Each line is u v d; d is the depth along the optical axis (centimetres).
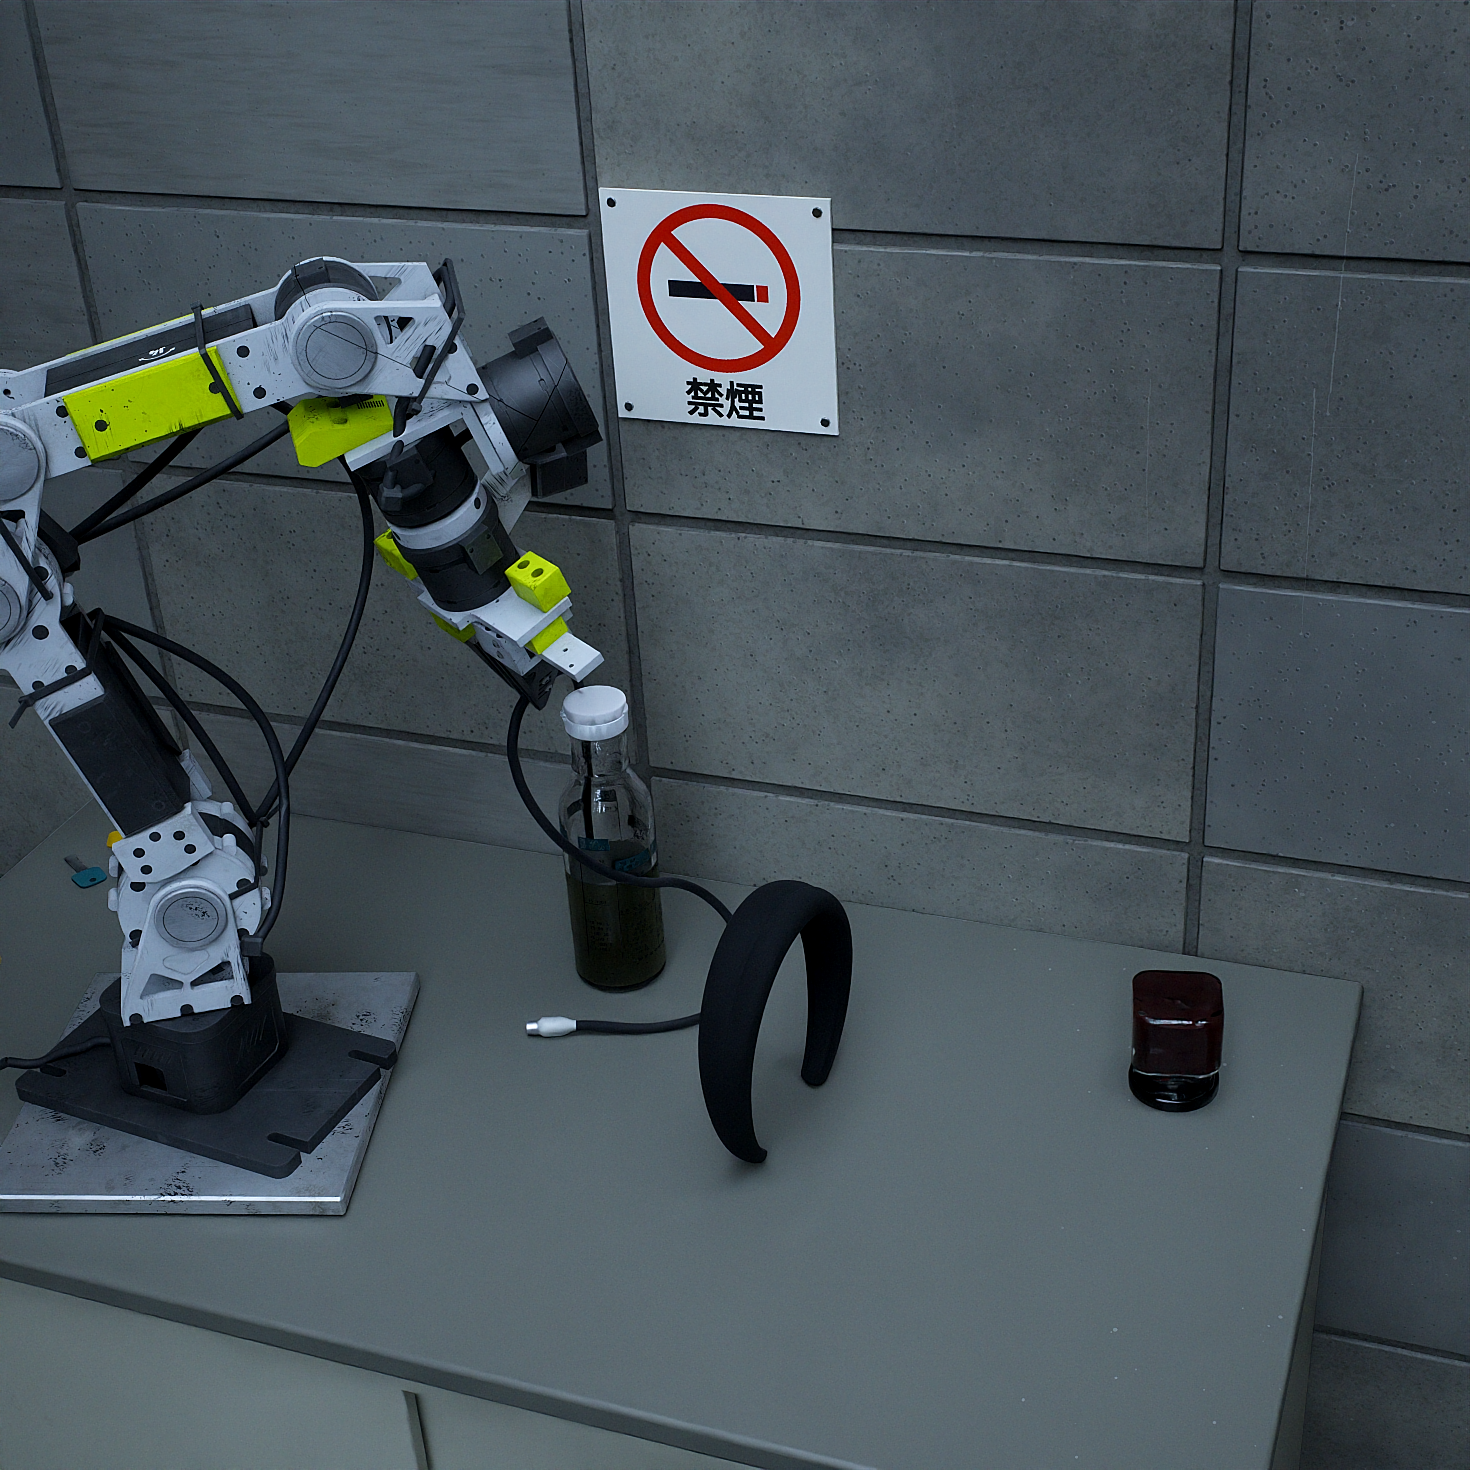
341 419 118.5
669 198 132.9
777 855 155.2
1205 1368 114.5
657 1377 116.1
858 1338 117.7
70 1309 130.9
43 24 142.8
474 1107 136.6
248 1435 130.8
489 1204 128.7
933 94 124.5
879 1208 126.5
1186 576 134.1
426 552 122.7
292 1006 144.3
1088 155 123.1
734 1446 112.4
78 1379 134.2
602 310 139.2
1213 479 130.4
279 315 113.9
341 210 142.3
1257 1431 110.6
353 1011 143.4
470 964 150.0
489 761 160.3
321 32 136.1
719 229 132.7
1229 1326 117.0
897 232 129.5
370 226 141.6
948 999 143.5
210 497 157.4
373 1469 128.0
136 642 166.8
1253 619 133.4
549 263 138.3
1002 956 147.3
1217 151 120.5
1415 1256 152.8
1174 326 126.1
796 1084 136.7
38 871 163.6
